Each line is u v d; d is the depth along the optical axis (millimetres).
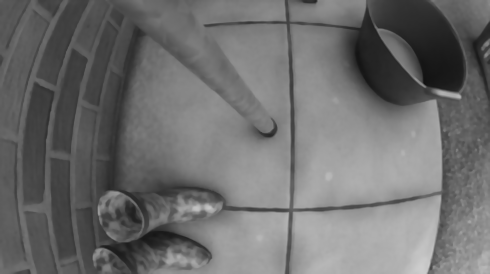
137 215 363
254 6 544
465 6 507
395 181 426
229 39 528
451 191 395
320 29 514
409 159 431
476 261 309
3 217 129
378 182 431
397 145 442
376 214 417
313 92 484
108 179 466
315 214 432
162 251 359
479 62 452
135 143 497
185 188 434
